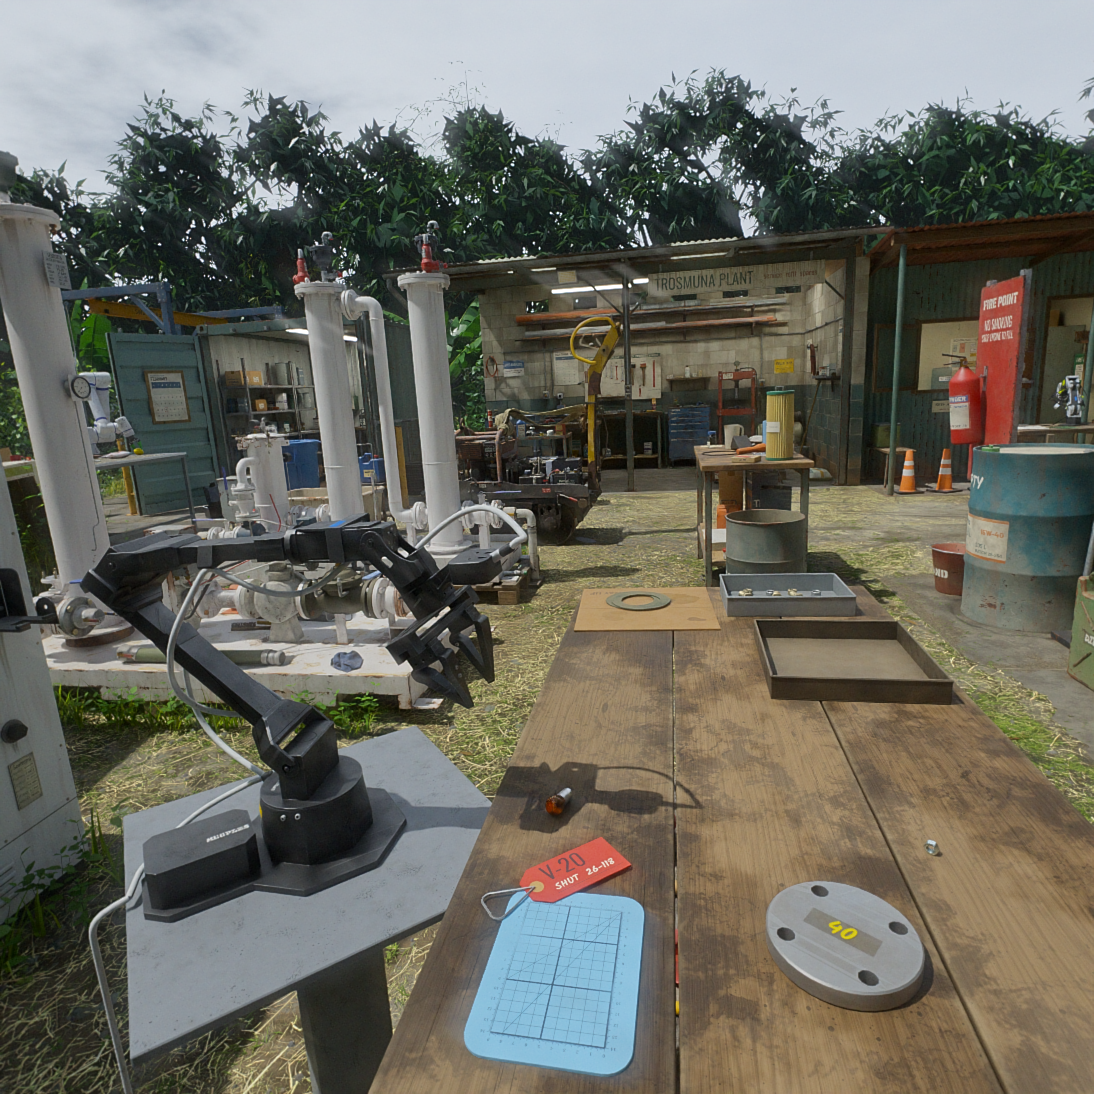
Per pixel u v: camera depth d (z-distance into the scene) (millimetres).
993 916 626
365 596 3106
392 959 1618
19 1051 1434
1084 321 9259
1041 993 547
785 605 1443
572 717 1052
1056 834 731
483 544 4709
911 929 594
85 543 3307
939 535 5502
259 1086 1332
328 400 4585
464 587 825
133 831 912
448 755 2528
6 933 1554
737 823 778
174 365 8986
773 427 3791
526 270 8595
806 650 1254
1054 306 9975
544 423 9290
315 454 8527
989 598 3485
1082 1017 525
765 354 10882
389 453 4667
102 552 3376
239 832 808
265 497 4825
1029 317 8014
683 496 8109
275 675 2828
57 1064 1400
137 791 2400
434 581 758
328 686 2796
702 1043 521
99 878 1958
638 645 1332
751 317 10724
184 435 9196
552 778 889
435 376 4438
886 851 719
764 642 1304
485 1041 529
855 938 587
